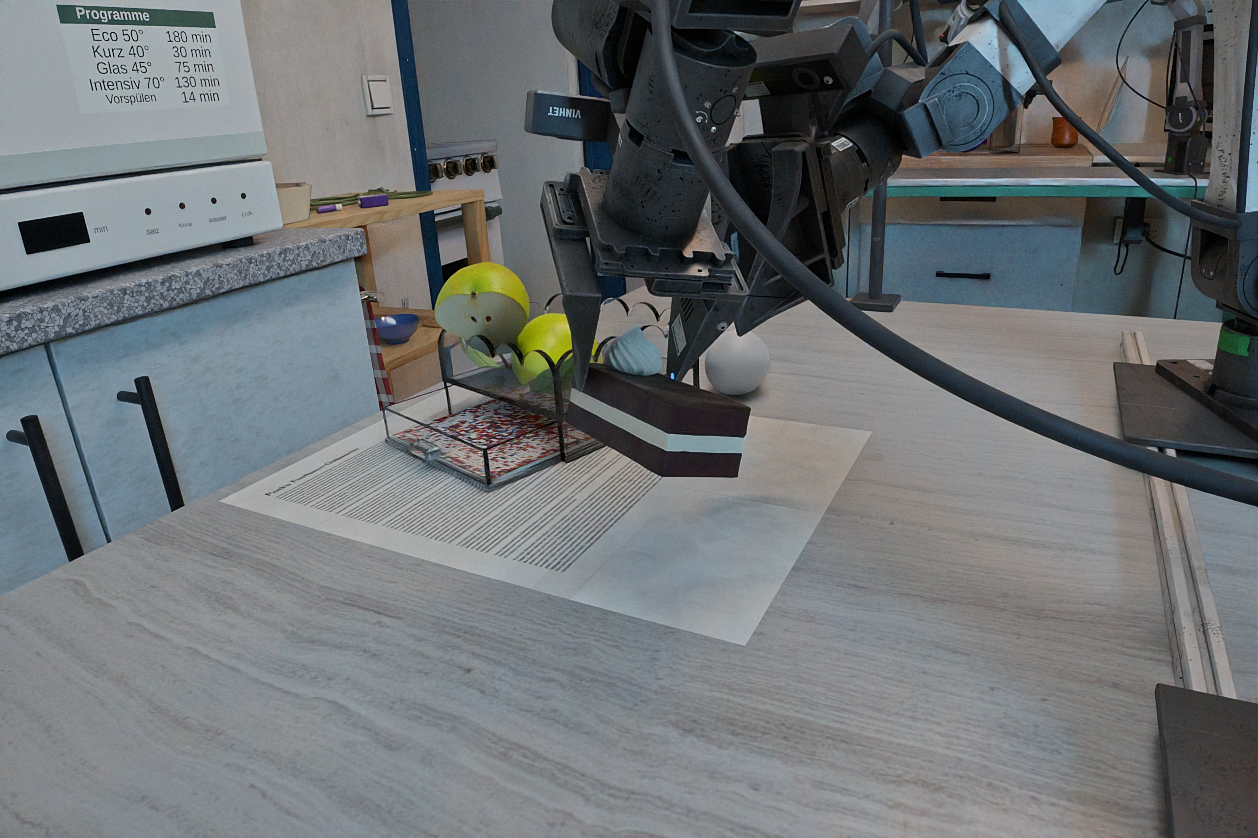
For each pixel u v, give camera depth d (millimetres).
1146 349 798
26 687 424
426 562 531
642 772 351
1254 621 415
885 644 424
